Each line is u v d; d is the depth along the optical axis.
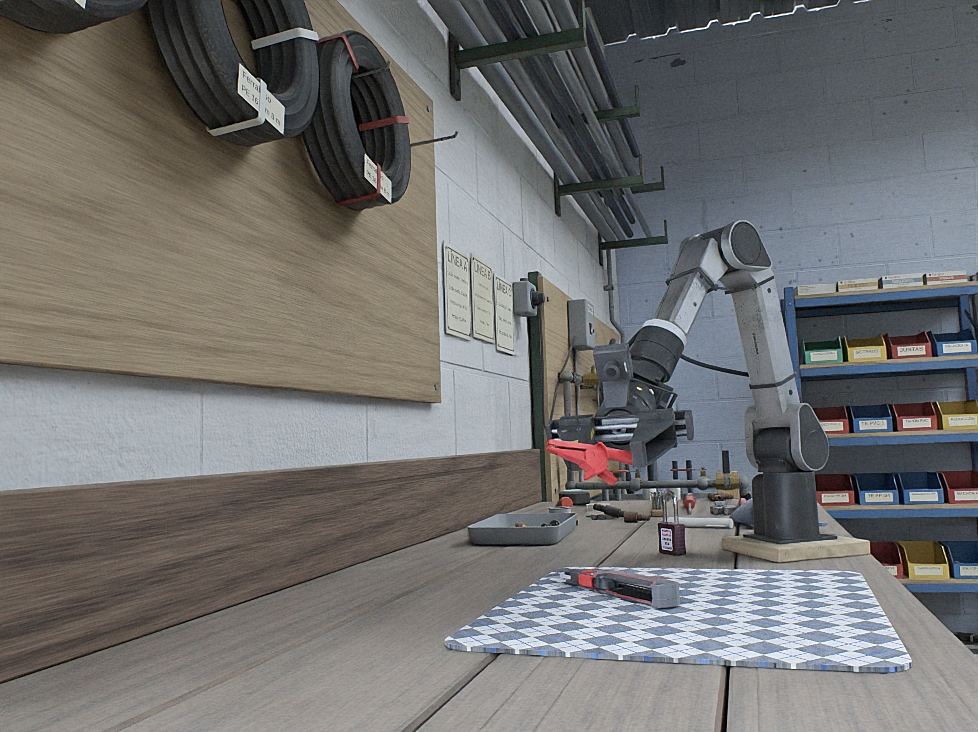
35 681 0.568
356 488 1.103
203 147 0.860
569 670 0.560
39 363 0.639
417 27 1.554
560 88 1.929
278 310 0.984
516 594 0.824
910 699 0.468
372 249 1.252
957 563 3.209
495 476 1.715
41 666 0.594
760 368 1.061
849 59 3.742
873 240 3.646
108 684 0.558
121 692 0.538
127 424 0.756
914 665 0.535
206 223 0.858
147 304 0.763
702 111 3.935
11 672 0.569
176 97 0.821
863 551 1.009
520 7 1.564
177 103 0.822
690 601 0.757
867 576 0.865
